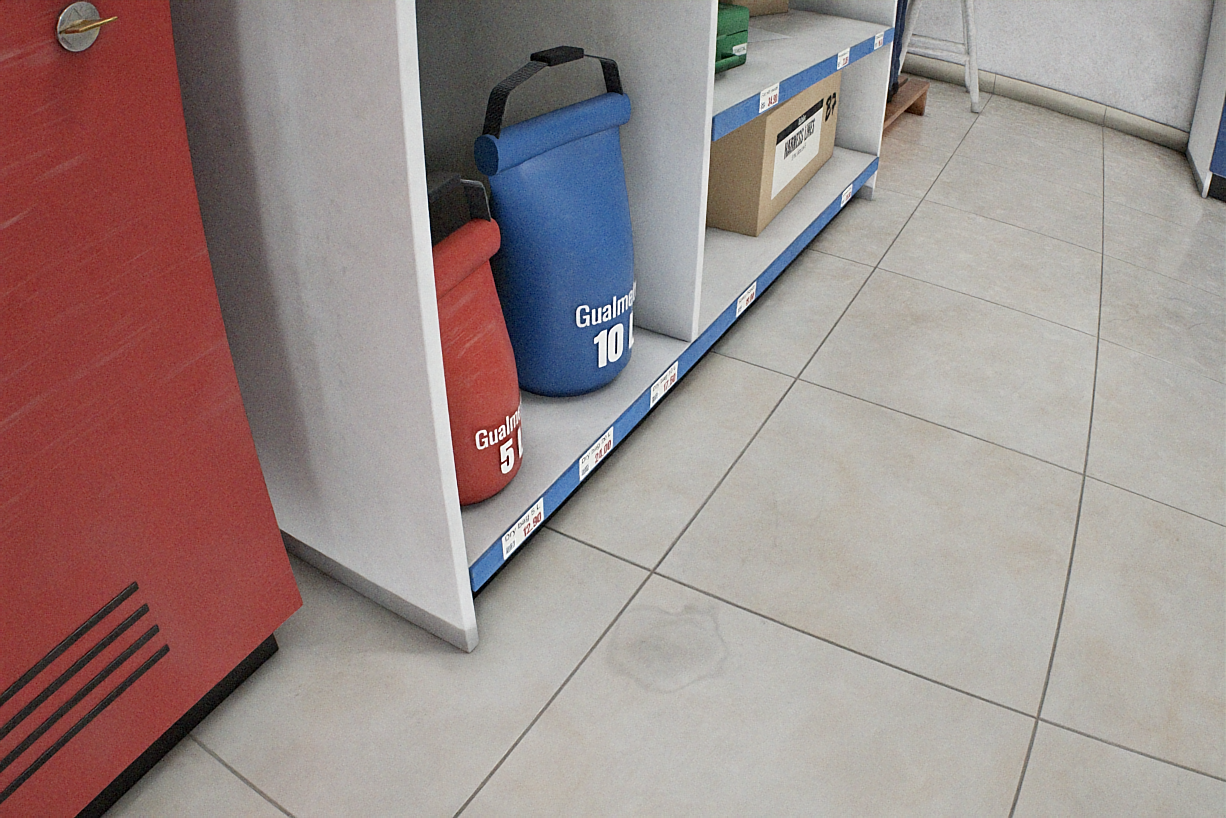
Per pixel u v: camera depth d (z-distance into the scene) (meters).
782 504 1.040
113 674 0.583
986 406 1.214
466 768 0.740
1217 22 2.145
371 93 0.537
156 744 0.703
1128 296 1.547
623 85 0.977
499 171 0.834
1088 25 2.562
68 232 0.455
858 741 0.763
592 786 0.729
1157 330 1.437
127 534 0.569
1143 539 0.975
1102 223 1.873
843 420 1.181
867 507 1.035
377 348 0.670
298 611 0.885
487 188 1.164
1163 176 2.288
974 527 1.004
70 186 0.445
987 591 0.916
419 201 0.578
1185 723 0.738
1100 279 1.603
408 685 0.814
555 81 1.020
